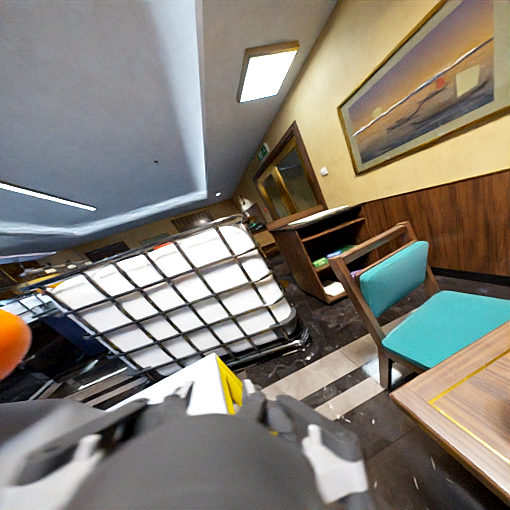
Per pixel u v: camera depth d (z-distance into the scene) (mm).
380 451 576
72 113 1281
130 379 1378
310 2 928
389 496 489
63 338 1452
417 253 565
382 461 554
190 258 835
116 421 84
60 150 1583
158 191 3407
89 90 1165
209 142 1941
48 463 60
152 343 940
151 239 5317
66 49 926
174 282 867
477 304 561
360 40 977
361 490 65
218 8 823
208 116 1524
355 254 532
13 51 867
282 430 103
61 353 1476
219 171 2928
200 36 934
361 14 918
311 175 1895
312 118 1510
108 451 80
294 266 1564
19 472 57
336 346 1033
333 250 1545
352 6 928
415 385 230
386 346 534
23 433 189
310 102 1441
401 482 505
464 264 1163
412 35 811
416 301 1167
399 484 503
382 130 1122
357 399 739
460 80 772
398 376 771
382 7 846
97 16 847
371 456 572
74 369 1535
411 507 462
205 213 5529
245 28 945
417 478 502
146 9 880
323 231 1276
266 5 875
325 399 779
